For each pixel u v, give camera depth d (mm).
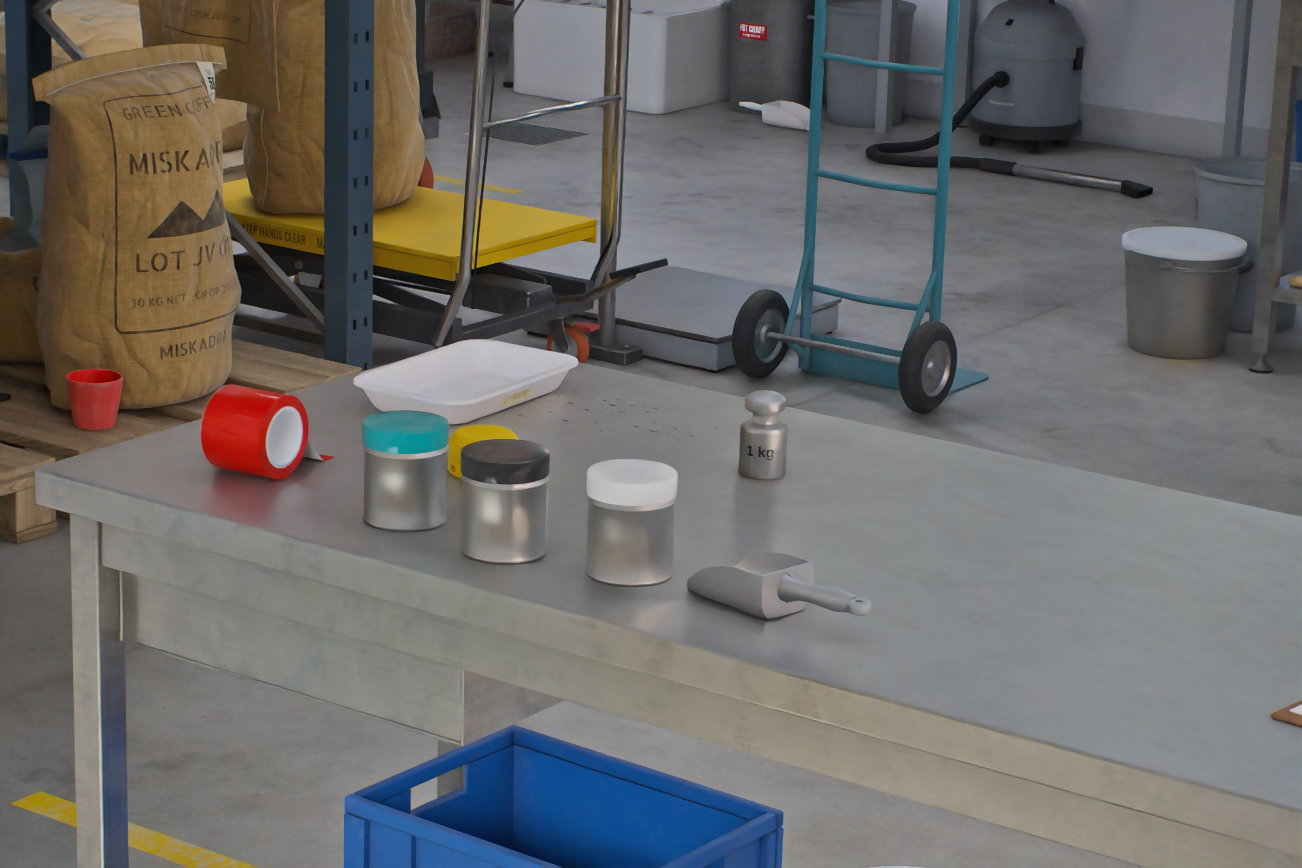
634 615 2808
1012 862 4426
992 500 3180
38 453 5721
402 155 6887
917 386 6615
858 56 9897
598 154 9403
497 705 3030
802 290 6946
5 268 6235
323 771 4673
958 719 2588
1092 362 7171
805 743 2723
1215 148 9598
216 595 3115
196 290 6008
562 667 2869
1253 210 7386
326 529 3022
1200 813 2471
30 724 4819
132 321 5942
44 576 5495
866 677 2672
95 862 3300
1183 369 7134
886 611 2839
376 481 3017
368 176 6436
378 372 3460
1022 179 9230
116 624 3242
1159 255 7146
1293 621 2847
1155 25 9629
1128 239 7239
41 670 5046
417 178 6995
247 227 6832
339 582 2970
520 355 3579
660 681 2804
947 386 6728
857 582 2916
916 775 2661
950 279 7940
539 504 2938
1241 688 2674
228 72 6702
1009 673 2692
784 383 6909
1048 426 6635
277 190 6807
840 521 3096
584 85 10212
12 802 4523
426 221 6824
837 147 9630
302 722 4862
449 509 3095
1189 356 7222
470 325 6650
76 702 3264
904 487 3215
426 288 7032
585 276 7849
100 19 8475
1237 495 6190
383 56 6820
